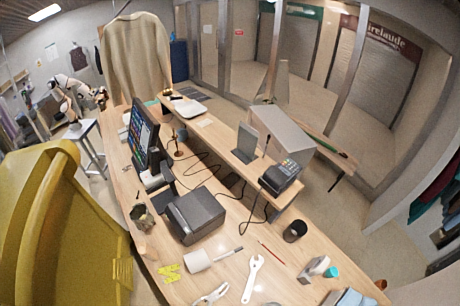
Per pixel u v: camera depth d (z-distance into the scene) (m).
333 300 0.346
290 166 0.608
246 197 0.779
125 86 1.089
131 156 0.971
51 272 0.336
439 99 0.444
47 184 0.396
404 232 1.108
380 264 0.994
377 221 1.134
